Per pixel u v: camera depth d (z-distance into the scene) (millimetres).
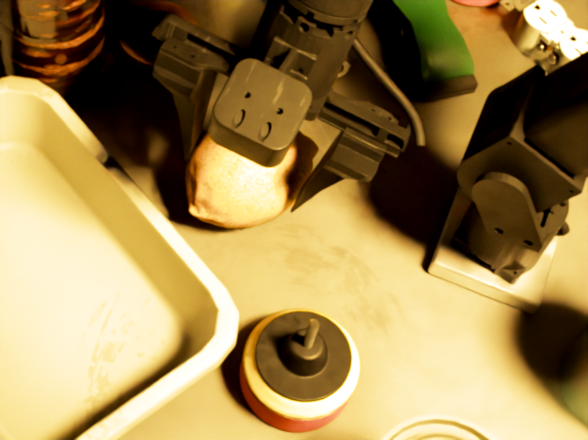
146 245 744
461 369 761
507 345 775
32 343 727
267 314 762
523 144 659
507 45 915
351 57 887
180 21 699
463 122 869
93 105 831
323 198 816
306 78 660
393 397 744
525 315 789
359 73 880
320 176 721
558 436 745
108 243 771
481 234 759
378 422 733
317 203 813
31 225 771
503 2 903
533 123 654
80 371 722
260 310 763
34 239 765
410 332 770
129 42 842
